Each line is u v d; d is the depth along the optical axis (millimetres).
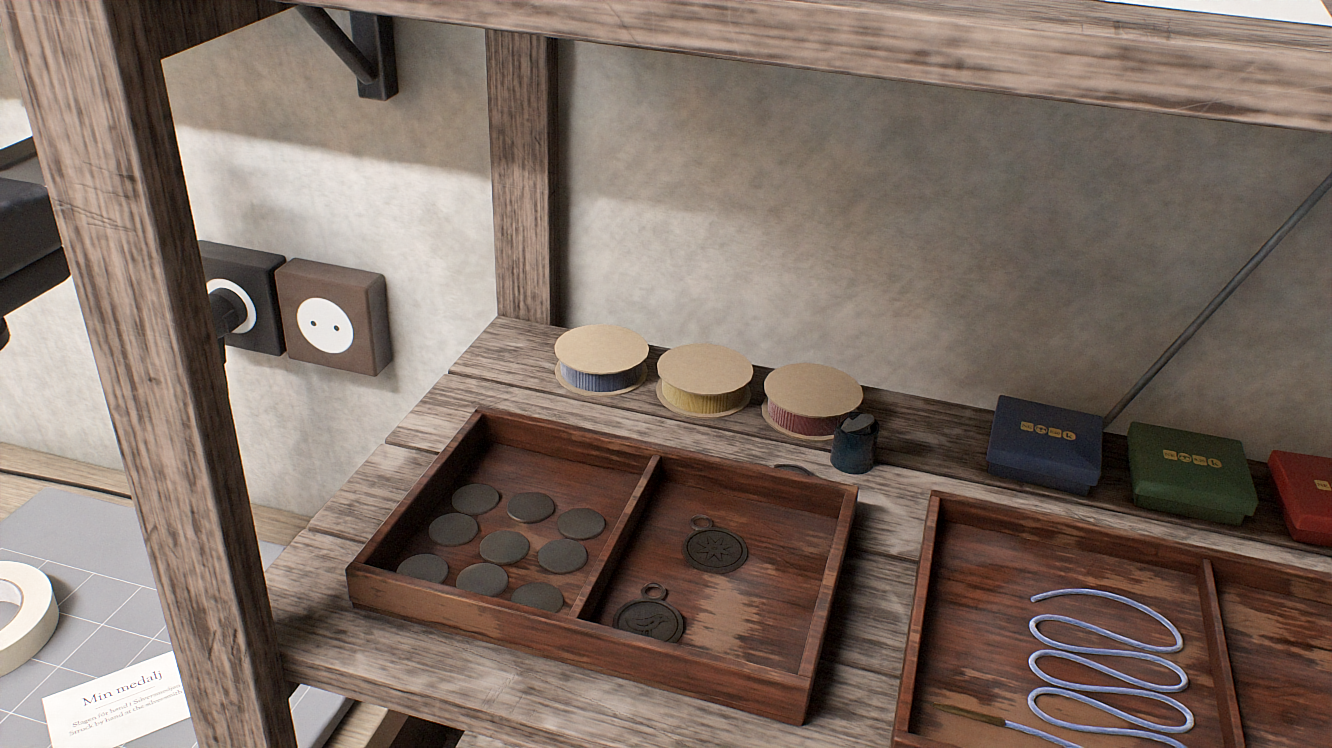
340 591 584
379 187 851
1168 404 748
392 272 889
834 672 550
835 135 723
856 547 633
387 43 772
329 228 885
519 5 341
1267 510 675
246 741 555
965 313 759
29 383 1090
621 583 591
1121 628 578
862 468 687
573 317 858
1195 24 308
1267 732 524
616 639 526
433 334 908
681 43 332
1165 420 755
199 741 568
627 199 792
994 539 635
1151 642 571
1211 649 561
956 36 307
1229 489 655
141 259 411
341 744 840
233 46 827
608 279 831
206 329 441
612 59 743
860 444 677
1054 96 308
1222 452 687
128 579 949
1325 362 703
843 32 316
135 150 387
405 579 554
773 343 816
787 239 771
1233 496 649
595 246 820
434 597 550
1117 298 722
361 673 538
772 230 771
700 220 783
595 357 758
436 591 548
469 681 536
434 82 792
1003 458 682
